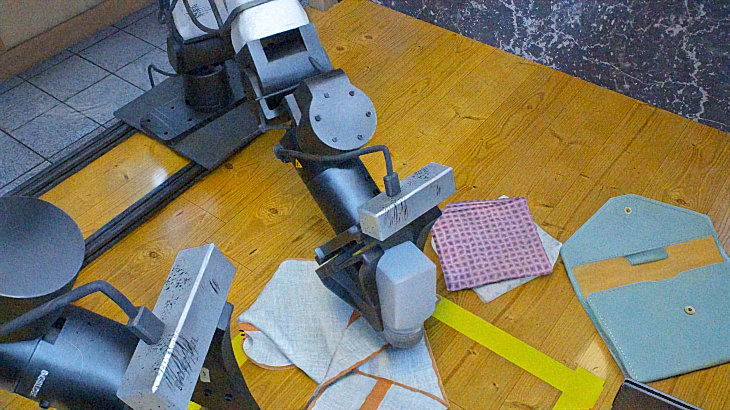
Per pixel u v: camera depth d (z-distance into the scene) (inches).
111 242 33.13
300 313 29.56
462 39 45.88
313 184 24.89
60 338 14.96
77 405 15.14
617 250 32.13
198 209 35.05
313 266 32.24
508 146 38.26
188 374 13.31
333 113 22.16
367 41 45.81
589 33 40.50
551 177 36.49
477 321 30.12
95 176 36.84
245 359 28.89
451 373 28.36
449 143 38.48
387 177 21.85
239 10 24.25
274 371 28.49
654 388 25.37
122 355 15.39
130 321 12.95
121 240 33.62
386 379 27.63
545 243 32.70
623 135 38.84
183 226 34.24
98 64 96.90
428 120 39.92
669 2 36.64
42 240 13.28
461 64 43.85
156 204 34.54
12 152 83.88
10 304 12.58
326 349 28.80
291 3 24.85
